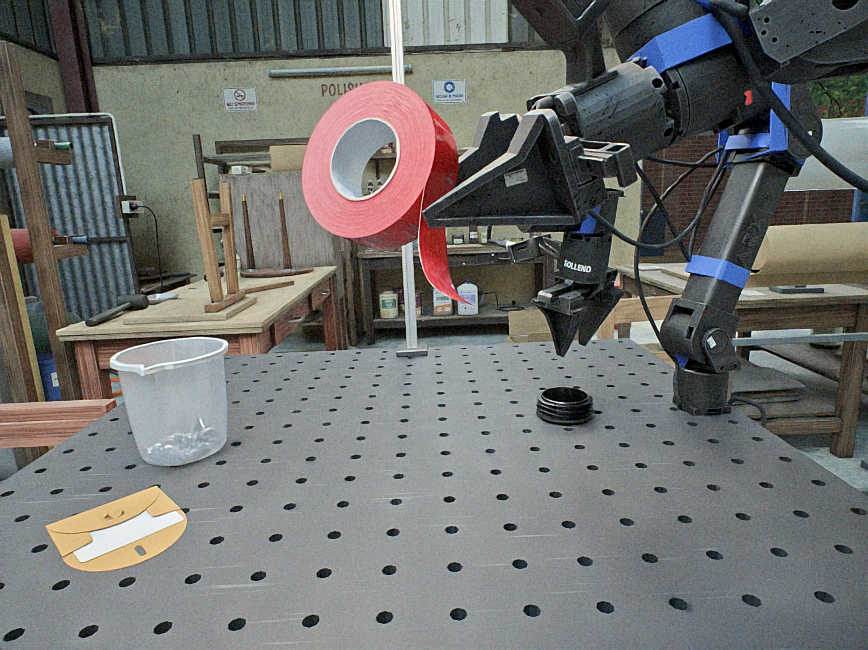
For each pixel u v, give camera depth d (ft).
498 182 0.994
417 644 1.194
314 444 2.223
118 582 1.435
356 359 3.434
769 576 1.360
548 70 15.850
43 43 14.789
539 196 1.009
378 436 2.275
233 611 1.315
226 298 6.317
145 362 2.210
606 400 2.573
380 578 1.410
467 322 15.679
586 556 1.463
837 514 1.605
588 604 1.291
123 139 15.992
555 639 1.192
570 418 2.315
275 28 15.801
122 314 6.536
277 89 15.792
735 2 0.934
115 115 15.843
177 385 1.964
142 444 2.025
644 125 1.018
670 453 2.023
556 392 2.498
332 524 1.658
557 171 0.939
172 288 15.668
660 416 2.363
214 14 15.623
